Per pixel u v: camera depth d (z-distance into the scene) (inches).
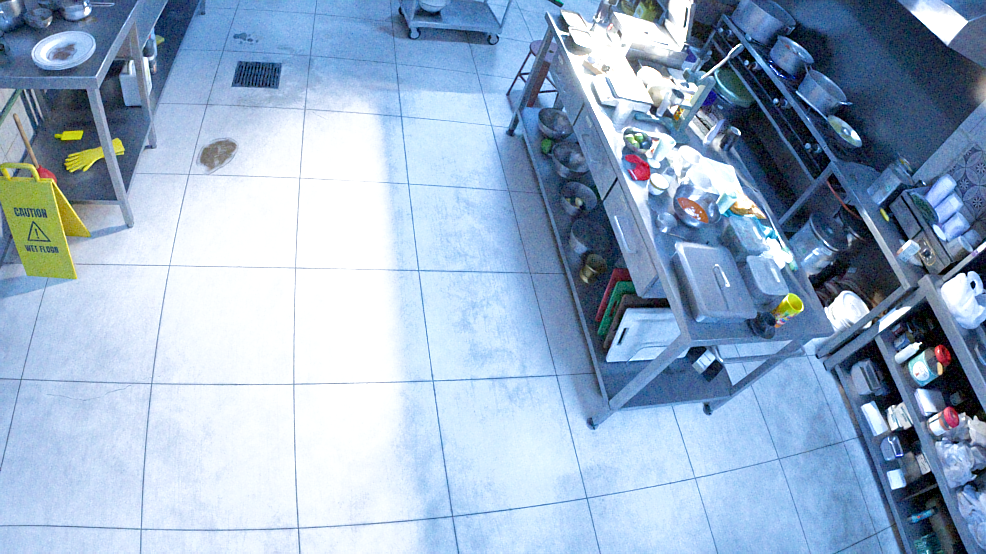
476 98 146.33
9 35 66.14
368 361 93.35
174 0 125.70
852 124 139.52
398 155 124.72
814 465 107.26
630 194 84.75
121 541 64.22
